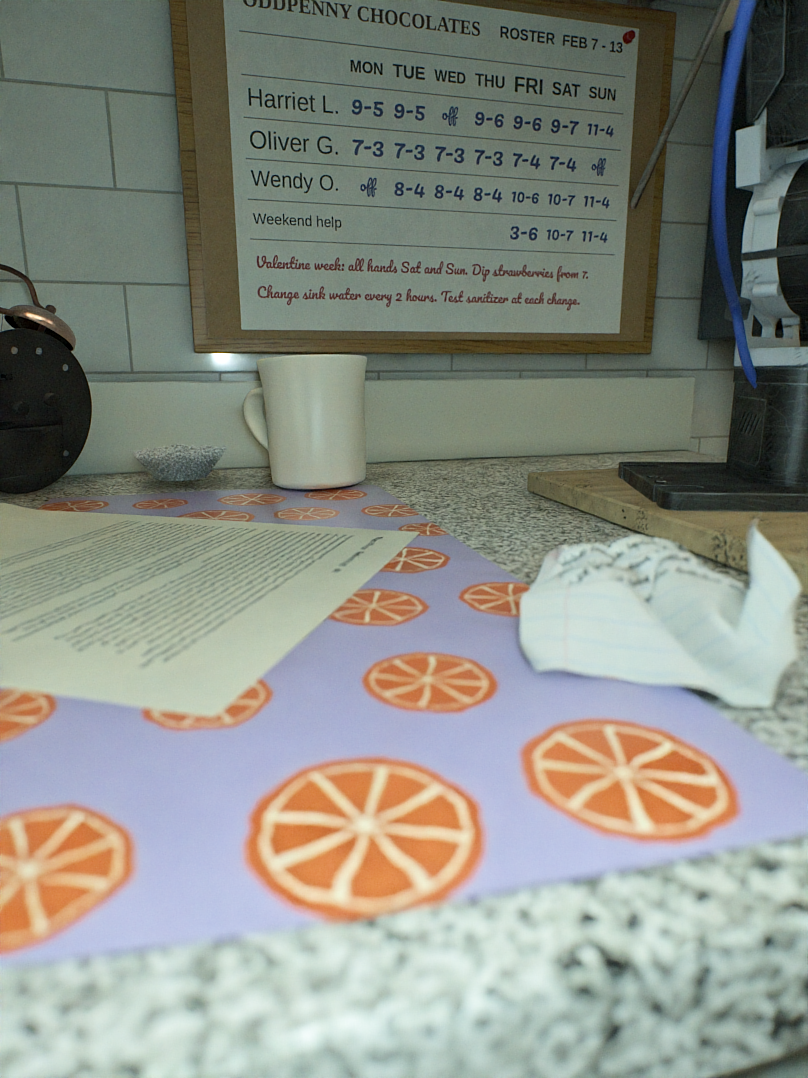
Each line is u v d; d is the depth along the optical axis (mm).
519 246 666
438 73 612
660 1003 111
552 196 664
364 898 118
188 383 611
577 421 721
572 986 105
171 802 144
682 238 729
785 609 193
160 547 350
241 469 636
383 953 108
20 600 270
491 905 117
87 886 121
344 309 635
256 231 601
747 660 187
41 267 579
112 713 182
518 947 109
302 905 116
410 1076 100
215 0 556
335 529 388
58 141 563
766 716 180
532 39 627
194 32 557
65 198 573
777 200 360
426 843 131
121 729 174
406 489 525
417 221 635
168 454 529
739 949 113
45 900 118
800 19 336
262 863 126
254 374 644
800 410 372
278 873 124
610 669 202
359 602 268
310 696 191
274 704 186
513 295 675
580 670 198
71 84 557
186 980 103
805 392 370
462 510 446
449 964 106
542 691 193
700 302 752
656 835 133
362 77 596
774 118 359
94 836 134
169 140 584
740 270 689
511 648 223
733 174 690
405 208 630
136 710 183
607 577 223
